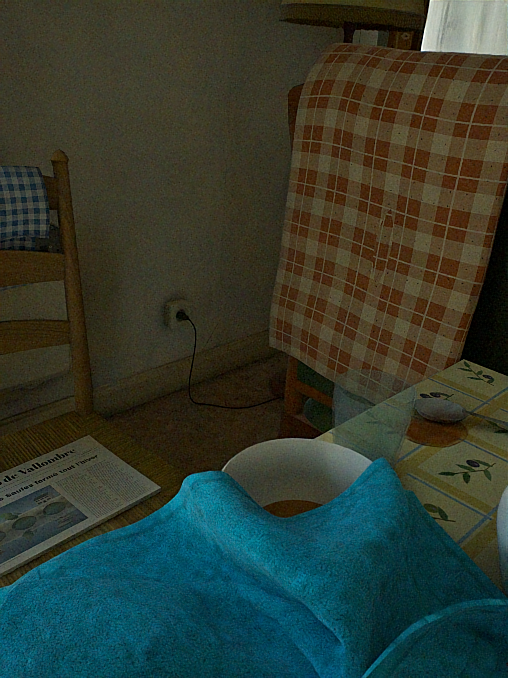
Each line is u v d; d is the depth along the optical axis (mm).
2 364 1649
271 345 1249
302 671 391
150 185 1909
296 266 1143
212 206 2114
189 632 388
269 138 2195
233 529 432
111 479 1061
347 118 1002
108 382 2052
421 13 1770
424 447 661
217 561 479
